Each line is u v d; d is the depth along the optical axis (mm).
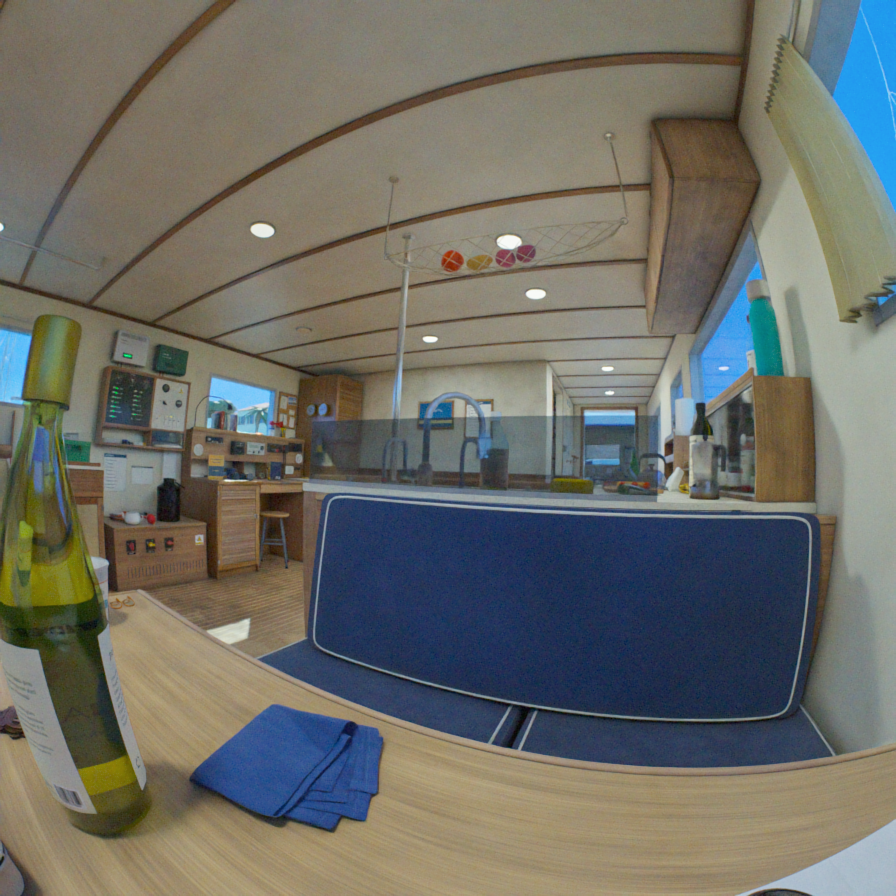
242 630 1900
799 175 481
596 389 4907
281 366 4160
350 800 194
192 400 3132
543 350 3486
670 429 3193
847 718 344
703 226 1024
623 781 211
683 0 407
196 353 3136
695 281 1403
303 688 351
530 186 1332
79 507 1774
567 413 5295
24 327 1638
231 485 2890
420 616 811
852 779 115
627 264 1838
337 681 767
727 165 764
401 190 1399
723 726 507
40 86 416
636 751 502
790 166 542
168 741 212
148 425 2598
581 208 1432
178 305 2400
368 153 1167
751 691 503
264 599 2466
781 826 112
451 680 744
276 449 3883
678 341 2579
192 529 2612
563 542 731
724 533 609
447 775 236
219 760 196
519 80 813
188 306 2416
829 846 73
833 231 420
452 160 1211
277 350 3633
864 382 455
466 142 1111
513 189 1362
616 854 140
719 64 558
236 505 2937
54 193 930
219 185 1236
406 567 851
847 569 486
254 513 3108
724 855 111
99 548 1881
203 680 322
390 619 836
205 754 212
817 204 445
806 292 643
